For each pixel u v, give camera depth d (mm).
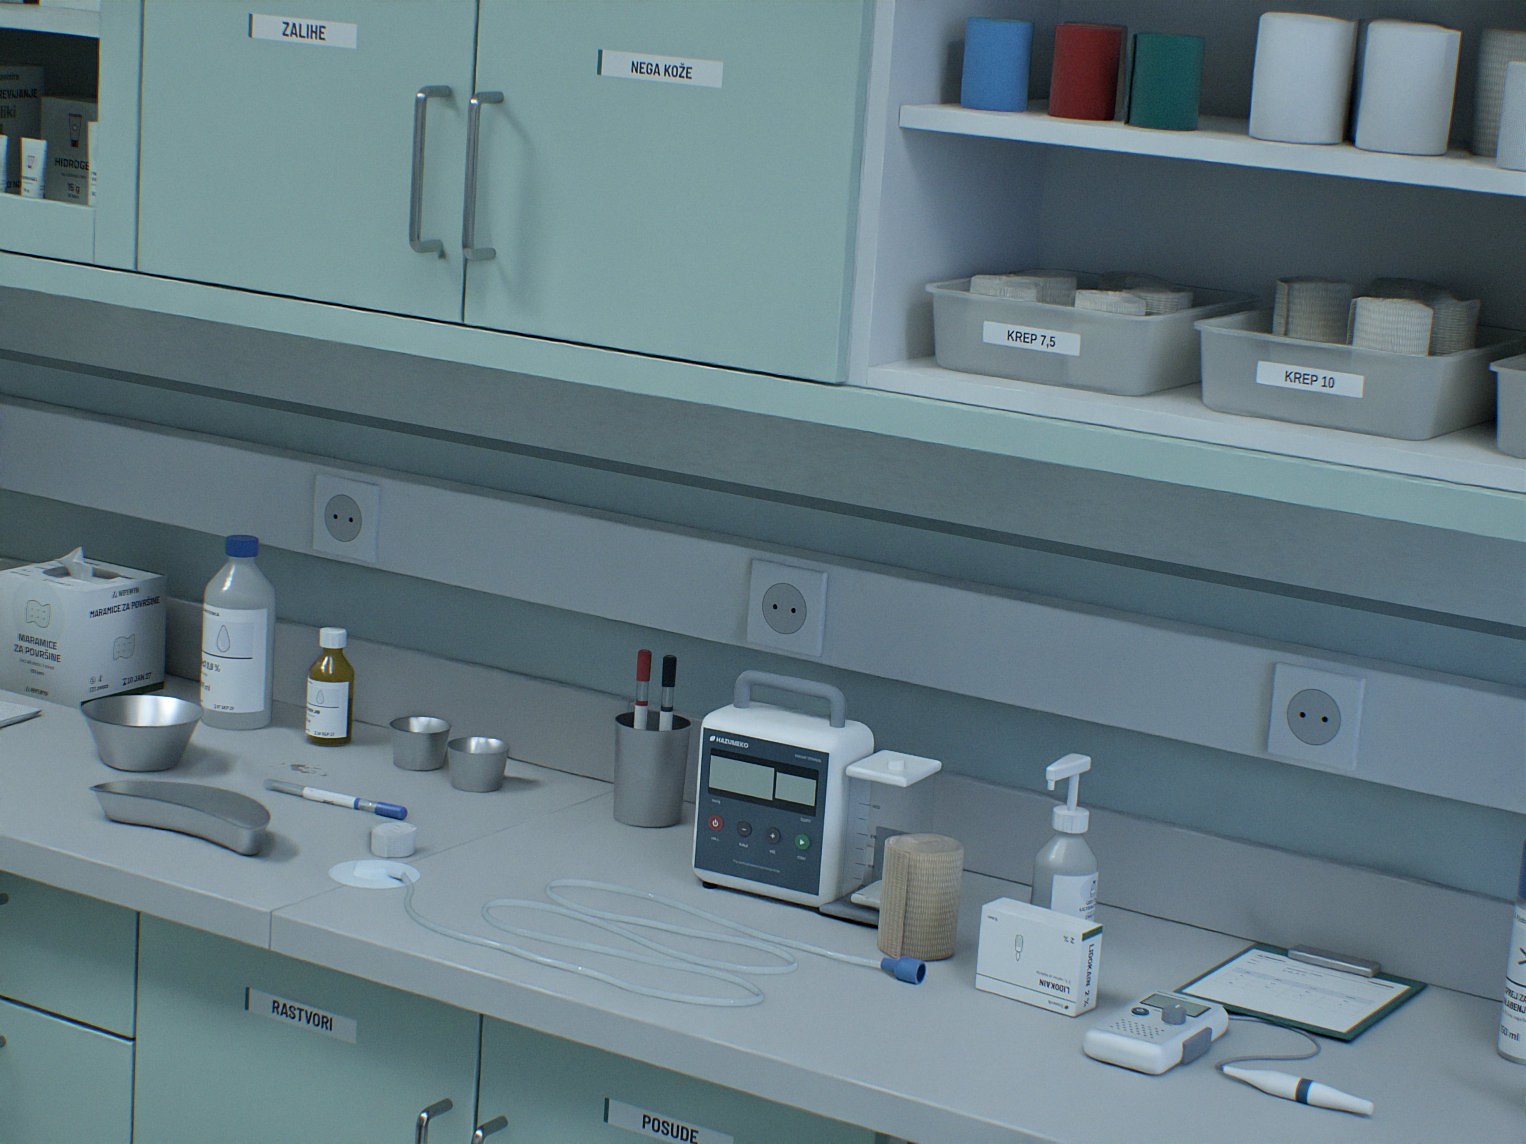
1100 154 2892
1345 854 2872
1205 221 2846
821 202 2685
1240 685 2853
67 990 3034
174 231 3077
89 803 3093
